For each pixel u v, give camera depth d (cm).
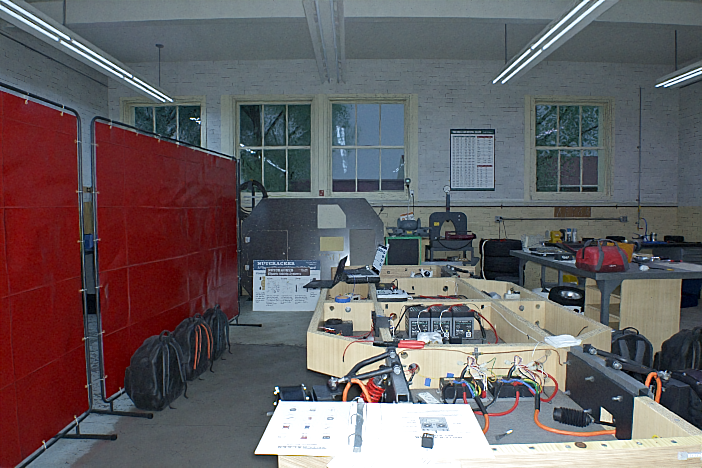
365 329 281.9
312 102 684.4
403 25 551.0
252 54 653.0
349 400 309.4
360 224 601.0
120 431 261.4
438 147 685.6
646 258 391.6
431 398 172.6
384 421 121.7
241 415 285.8
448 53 651.8
